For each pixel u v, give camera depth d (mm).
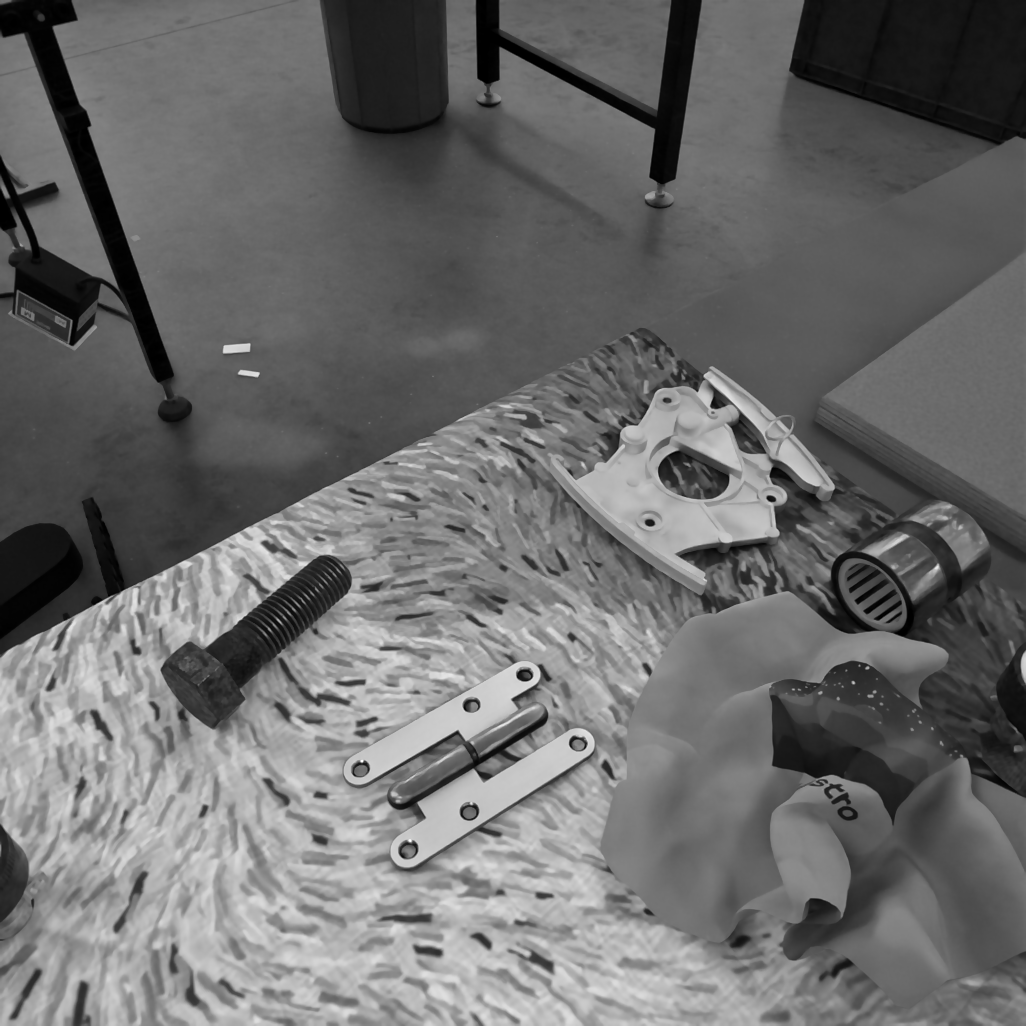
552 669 430
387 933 351
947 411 525
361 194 1926
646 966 344
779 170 2008
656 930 353
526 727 399
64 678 424
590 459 524
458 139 2091
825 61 2263
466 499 502
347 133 2106
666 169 1840
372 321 1633
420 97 2059
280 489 1358
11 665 426
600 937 351
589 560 474
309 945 348
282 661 432
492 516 494
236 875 365
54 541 1226
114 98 2217
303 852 372
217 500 1342
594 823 380
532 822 381
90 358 1558
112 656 432
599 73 2334
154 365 1382
